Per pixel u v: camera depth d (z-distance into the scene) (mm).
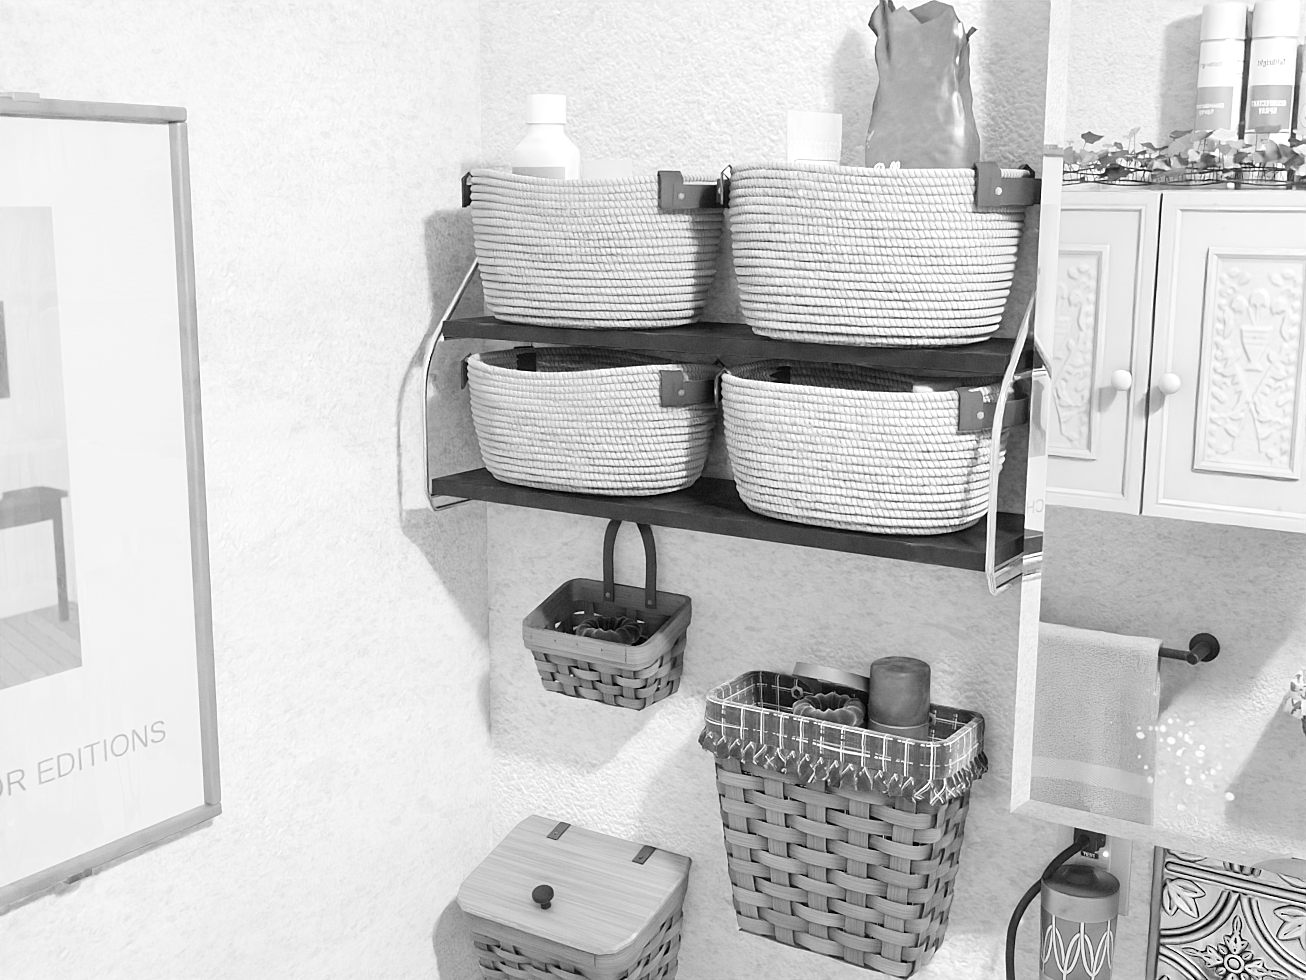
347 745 1614
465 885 1696
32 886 1281
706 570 1615
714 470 1591
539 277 1460
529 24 1632
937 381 1318
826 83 1456
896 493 1291
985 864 1490
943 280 1258
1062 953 1370
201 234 1384
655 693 1604
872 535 1322
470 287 1702
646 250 1415
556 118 1483
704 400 1446
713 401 1453
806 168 1278
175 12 1335
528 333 1507
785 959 1636
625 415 1440
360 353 1569
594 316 1443
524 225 1451
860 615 1523
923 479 1281
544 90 1635
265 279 1452
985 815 1482
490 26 1661
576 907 1634
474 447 1737
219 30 1377
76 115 1240
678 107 1548
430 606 1703
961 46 1306
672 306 1445
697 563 1620
